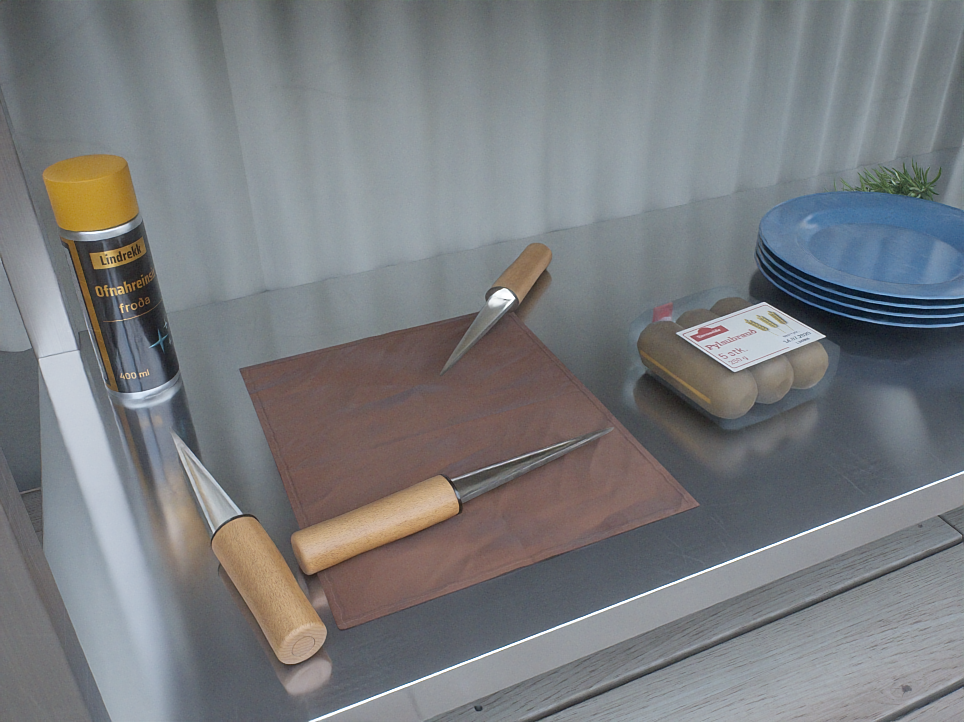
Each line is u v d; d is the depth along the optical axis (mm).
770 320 770
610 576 596
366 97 970
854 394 770
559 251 1023
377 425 743
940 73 1298
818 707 755
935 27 1266
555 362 821
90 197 683
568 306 912
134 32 846
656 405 761
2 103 736
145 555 621
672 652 807
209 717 510
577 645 578
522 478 682
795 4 1129
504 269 986
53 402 782
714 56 1136
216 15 870
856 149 1299
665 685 776
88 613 577
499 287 886
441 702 547
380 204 1042
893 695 763
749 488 668
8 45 795
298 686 526
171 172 926
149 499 671
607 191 1170
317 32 910
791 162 1278
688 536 626
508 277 905
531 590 587
